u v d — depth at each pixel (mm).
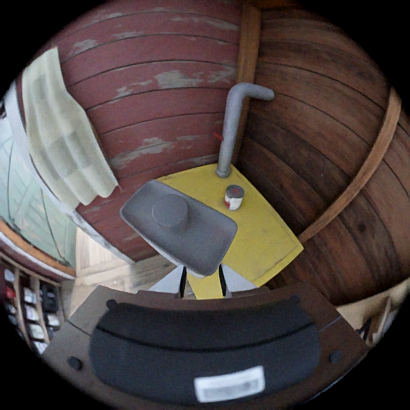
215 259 109
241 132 660
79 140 315
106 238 849
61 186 381
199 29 202
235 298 54
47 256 703
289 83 301
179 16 129
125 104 361
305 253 506
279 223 499
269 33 182
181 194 143
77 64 130
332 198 337
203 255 111
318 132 307
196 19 155
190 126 561
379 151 96
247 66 364
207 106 512
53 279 844
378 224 157
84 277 1101
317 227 355
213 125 604
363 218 219
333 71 121
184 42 243
